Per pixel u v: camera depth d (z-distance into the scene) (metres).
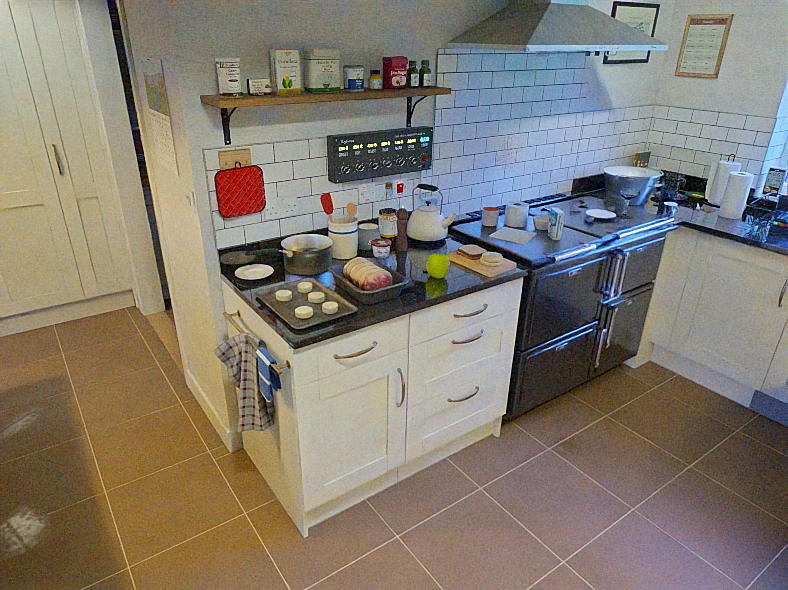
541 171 3.093
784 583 1.990
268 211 2.206
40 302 3.518
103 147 3.402
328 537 2.145
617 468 2.509
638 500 2.337
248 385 2.006
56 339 3.485
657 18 3.169
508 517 2.246
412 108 2.446
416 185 2.609
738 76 3.070
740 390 2.941
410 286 2.098
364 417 2.067
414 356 2.091
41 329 3.599
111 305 3.831
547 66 2.818
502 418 2.659
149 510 2.254
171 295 2.779
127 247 3.603
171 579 1.973
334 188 2.354
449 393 2.304
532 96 2.835
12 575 1.979
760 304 2.714
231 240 2.170
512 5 2.513
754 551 2.112
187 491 2.350
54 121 3.206
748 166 3.131
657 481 2.439
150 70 2.102
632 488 2.399
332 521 2.216
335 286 2.089
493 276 2.195
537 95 2.854
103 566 2.017
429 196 2.681
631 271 2.764
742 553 2.104
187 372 2.958
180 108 1.918
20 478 2.406
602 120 3.241
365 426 2.088
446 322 2.126
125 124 3.289
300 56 2.068
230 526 2.187
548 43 2.156
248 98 1.837
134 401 2.914
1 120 3.068
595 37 2.343
